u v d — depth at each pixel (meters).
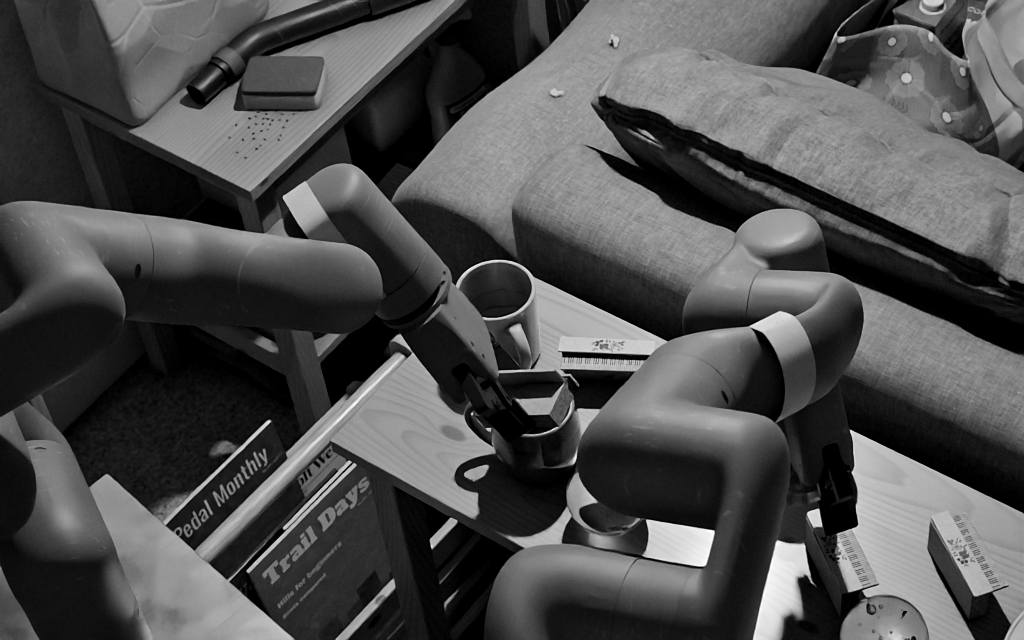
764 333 1.526
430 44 2.965
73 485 1.757
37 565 1.705
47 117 2.689
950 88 2.380
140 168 2.894
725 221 2.157
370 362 2.991
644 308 2.183
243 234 1.632
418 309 1.811
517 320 2.061
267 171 2.444
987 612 1.887
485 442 2.046
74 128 2.650
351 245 1.689
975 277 2.007
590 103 2.427
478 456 2.062
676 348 1.509
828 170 2.072
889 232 2.045
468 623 2.453
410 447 2.077
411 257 1.778
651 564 1.379
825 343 1.556
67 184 2.778
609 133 2.417
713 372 1.488
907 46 2.423
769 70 2.251
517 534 1.995
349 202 1.729
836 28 2.738
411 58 2.648
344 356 3.009
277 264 1.628
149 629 2.011
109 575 1.760
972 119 2.377
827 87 2.231
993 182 2.111
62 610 1.753
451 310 1.818
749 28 2.558
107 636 1.811
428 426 2.093
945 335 2.026
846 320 1.591
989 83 2.443
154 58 2.484
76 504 1.739
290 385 2.771
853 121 2.182
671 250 2.139
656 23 2.506
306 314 1.647
